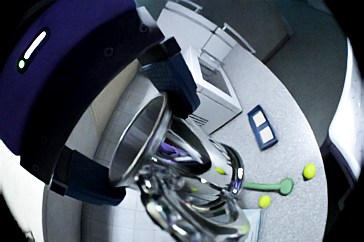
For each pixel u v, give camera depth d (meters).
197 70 0.383
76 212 0.182
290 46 0.673
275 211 0.147
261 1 0.449
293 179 0.147
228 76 0.571
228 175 0.091
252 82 0.393
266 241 0.102
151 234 0.317
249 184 0.247
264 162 0.259
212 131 0.545
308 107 0.517
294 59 0.653
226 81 0.500
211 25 0.498
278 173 0.199
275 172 0.210
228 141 0.444
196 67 0.397
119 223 0.291
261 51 1.004
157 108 0.111
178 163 0.059
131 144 0.116
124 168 0.094
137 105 0.669
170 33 0.570
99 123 0.391
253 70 0.396
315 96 0.432
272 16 0.545
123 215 0.323
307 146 0.138
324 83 0.303
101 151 0.430
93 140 0.360
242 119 0.406
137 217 0.346
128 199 0.378
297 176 0.139
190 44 0.628
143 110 0.114
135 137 0.121
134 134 0.120
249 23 0.757
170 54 0.051
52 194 0.087
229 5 0.646
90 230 0.198
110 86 0.384
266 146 0.255
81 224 0.194
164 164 0.054
